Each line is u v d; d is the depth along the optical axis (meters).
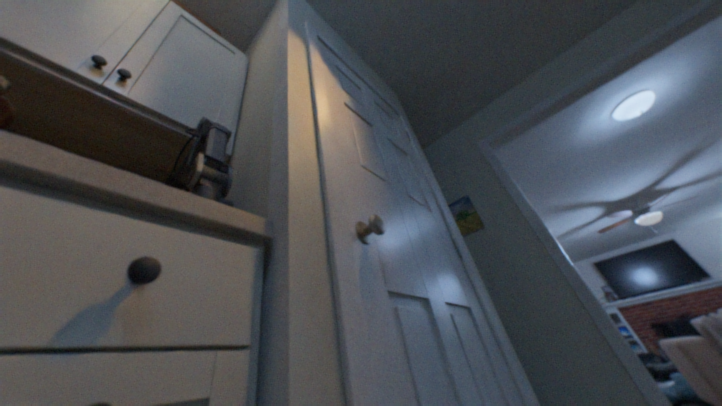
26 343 0.237
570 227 4.717
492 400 0.691
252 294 0.413
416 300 0.691
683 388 2.799
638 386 1.185
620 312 5.615
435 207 1.220
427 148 2.576
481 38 1.787
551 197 3.725
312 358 0.380
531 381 1.455
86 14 0.809
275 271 0.461
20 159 0.292
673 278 5.329
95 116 0.768
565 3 1.675
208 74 1.079
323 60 1.157
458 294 0.885
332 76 1.130
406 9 1.589
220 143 0.680
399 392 0.466
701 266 5.135
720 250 5.142
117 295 0.298
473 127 2.283
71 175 0.317
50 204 0.297
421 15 1.626
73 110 0.745
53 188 0.321
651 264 5.602
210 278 0.380
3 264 0.251
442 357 0.640
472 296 0.968
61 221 0.297
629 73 2.173
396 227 0.809
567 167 3.168
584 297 1.411
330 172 0.661
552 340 1.451
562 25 1.785
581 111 2.452
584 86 1.780
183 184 0.900
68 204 0.309
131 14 0.944
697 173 3.694
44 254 0.274
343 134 0.888
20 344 0.234
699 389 2.481
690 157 3.334
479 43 1.813
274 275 0.458
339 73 1.257
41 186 0.316
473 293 0.992
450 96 2.135
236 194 0.775
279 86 0.842
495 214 1.900
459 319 0.800
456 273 0.974
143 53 0.881
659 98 2.443
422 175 1.351
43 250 0.275
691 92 2.433
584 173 3.324
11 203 0.276
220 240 0.422
